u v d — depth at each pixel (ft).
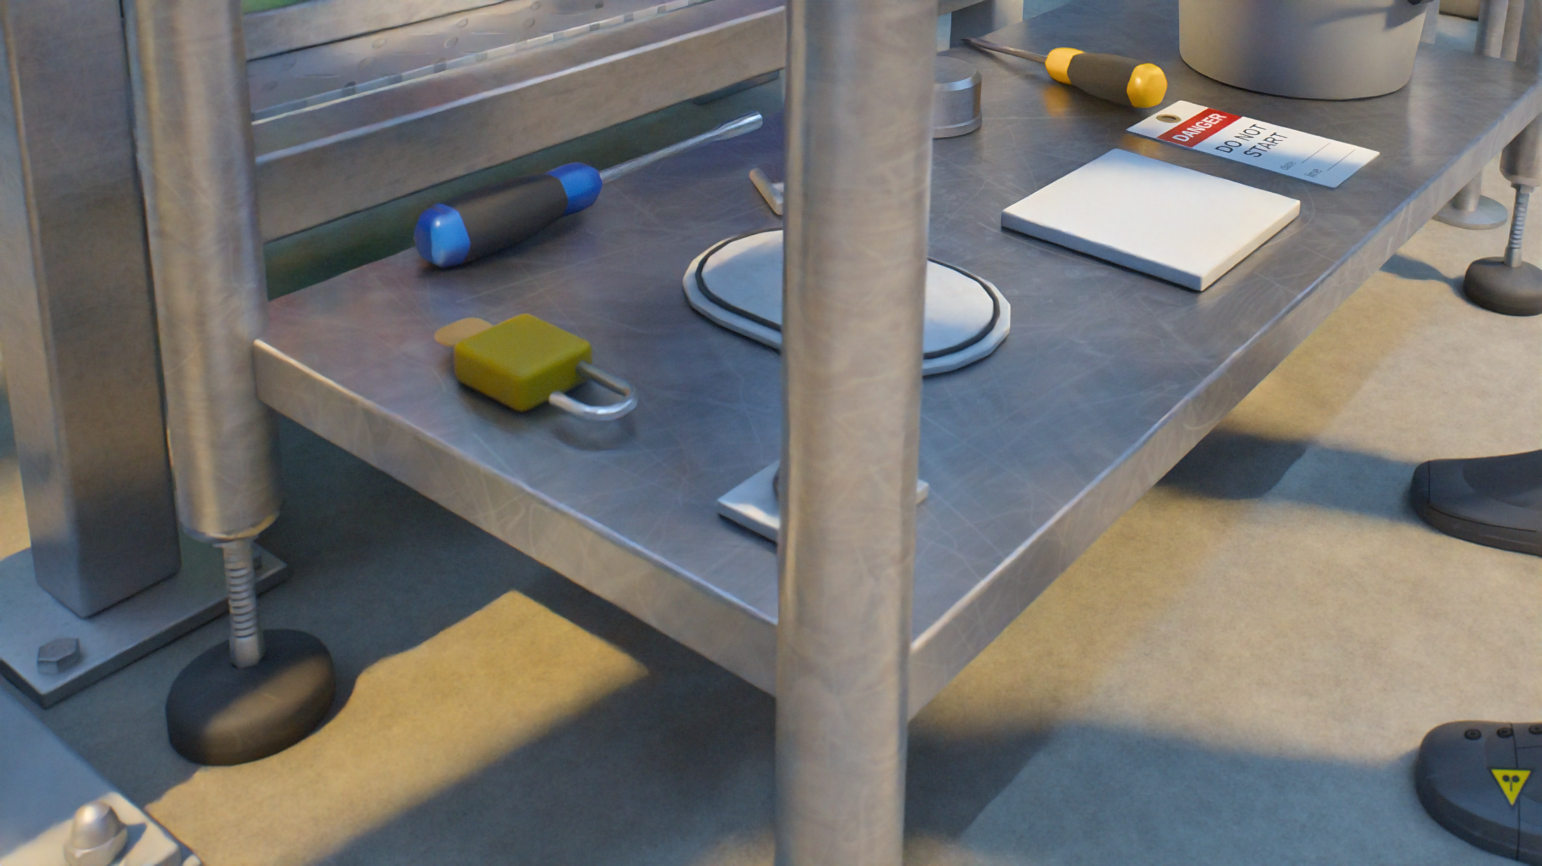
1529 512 2.913
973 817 2.202
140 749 2.223
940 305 2.295
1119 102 3.277
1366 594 2.758
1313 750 2.375
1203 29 3.520
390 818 2.133
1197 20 3.536
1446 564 2.860
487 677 2.410
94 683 2.343
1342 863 2.166
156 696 2.325
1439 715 2.469
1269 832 2.212
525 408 1.974
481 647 2.475
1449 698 2.509
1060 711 2.421
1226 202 2.741
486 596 2.596
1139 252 2.510
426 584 2.616
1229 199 2.756
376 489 2.867
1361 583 2.788
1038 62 3.495
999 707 2.421
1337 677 2.540
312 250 3.805
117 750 2.218
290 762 2.218
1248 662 2.561
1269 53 3.413
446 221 2.328
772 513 1.772
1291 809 2.256
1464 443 3.280
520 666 2.439
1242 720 2.428
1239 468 3.129
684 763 2.265
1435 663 2.590
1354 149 3.130
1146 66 3.243
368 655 2.440
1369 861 2.172
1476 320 3.854
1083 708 2.431
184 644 2.437
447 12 3.284
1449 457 3.222
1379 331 3.760
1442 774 2.264
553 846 2.105
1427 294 3.981
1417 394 3.472
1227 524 2.938
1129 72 3.236
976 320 2.256
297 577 2.611
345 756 2.235
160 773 2.183
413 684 2.385
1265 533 2.918
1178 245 2.547
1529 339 3.772
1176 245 2.547
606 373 2.014
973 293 2.341
